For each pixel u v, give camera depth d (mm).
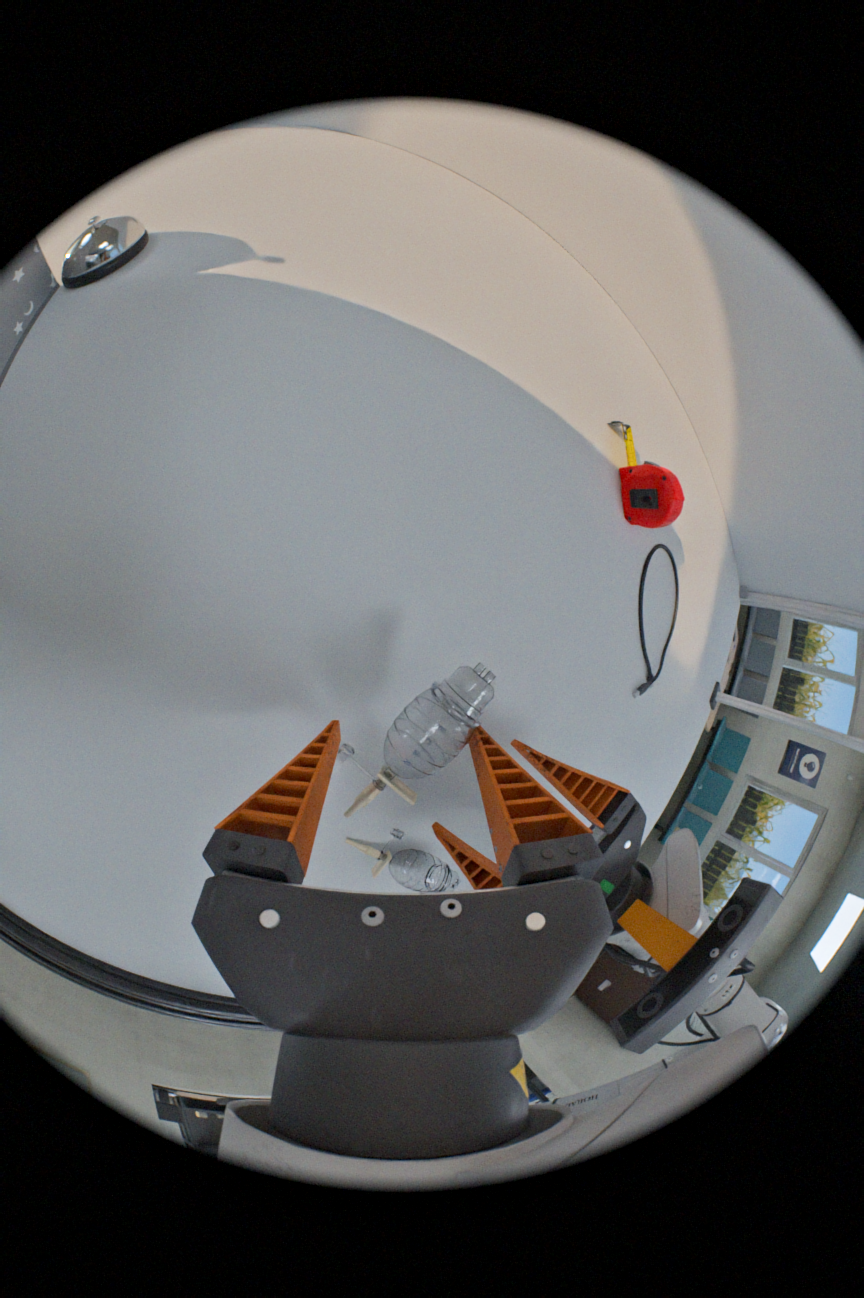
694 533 392
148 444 129
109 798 151
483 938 58
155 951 172
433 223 139
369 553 197
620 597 311
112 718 149
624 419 277
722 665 590
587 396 247
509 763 141
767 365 139
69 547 121
